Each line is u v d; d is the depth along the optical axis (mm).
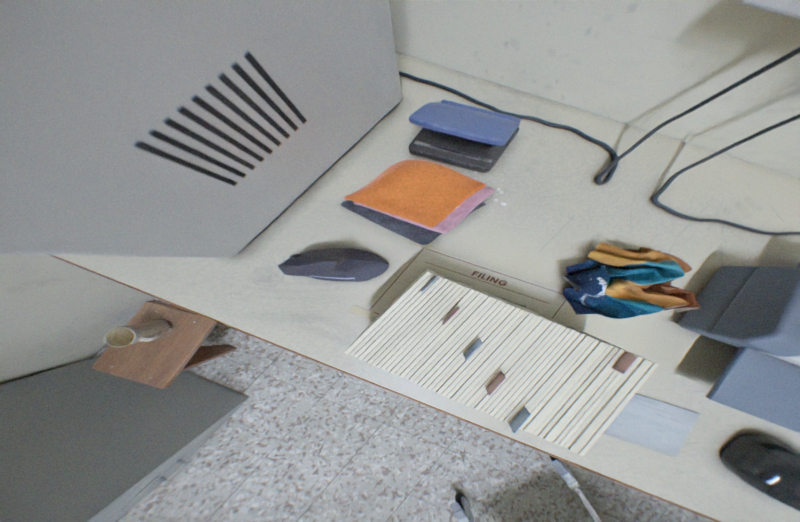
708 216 289
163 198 165
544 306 272
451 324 188
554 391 181
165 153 147
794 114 234
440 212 258
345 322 271
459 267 280
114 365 723
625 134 306
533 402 179
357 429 936
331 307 273
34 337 678
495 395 181
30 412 645
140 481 594
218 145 168
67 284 644
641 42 221
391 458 920
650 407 254
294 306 274
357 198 267
